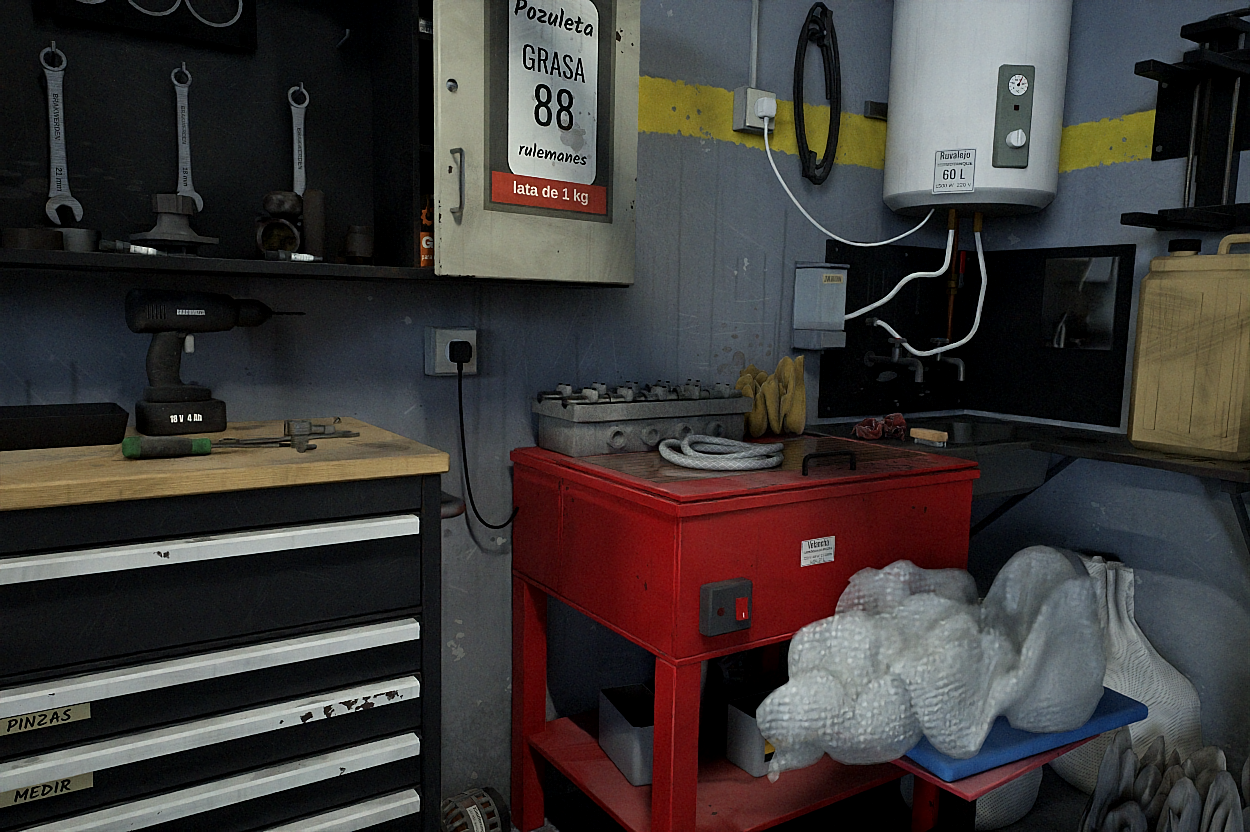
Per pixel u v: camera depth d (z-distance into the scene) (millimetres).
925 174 2169
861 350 2464
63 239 1337
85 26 1426
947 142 2130
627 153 1687
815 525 1576
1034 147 2114
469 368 1802
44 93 1407
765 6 2171
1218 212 2068
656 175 2054
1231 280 1897
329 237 1660
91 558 1059
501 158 1504
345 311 1706
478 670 1944
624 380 2067
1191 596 2243
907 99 2203
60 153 1381
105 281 1490
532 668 1908
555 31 1551
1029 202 2162
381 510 1270
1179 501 2255
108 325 1499
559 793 2094
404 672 1399
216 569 1160
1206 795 1857
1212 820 1681
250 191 1580
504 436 1916
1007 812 1990
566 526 1715
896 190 2249
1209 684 2220
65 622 1075
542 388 1954
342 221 1670
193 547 1117
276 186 1602
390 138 1603
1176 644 2278
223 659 1153
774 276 2280
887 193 2296
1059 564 2524
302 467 1192
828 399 2416
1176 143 2213
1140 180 2298
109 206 1468
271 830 1232
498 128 1494
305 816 1263
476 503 1898
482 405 1881
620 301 2038
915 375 2348
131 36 1460
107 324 1499
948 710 1549
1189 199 2206
